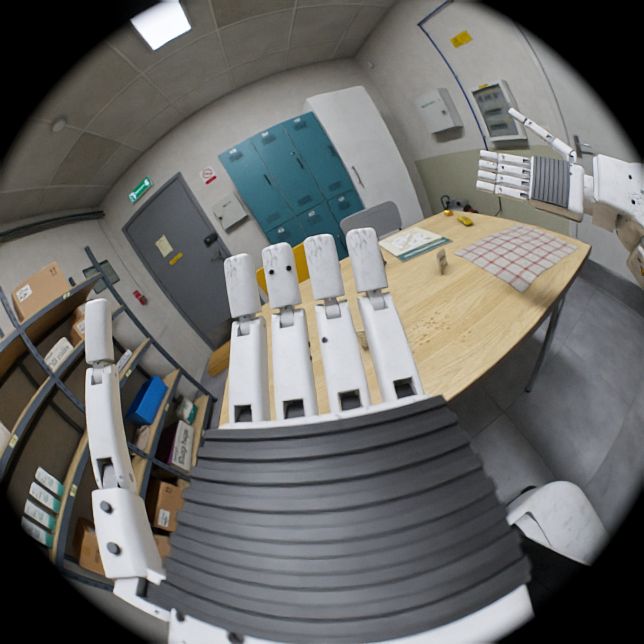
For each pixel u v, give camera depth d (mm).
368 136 1345
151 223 1654
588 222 445
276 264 89
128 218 1513
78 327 711
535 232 365
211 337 2519
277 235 1670
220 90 992
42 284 436
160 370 1722
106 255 1388
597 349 427
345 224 1163
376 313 85
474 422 721
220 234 1958
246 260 90
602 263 445
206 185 1648
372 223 1170
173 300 2151
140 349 1173
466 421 748
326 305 92
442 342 316
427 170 1822
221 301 2329
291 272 90
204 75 663
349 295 580
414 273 512
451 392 246
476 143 987
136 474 686
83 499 338
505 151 791
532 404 585
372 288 88
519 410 614
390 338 78
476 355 262
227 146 1486
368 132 1323
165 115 883
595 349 439
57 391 537
